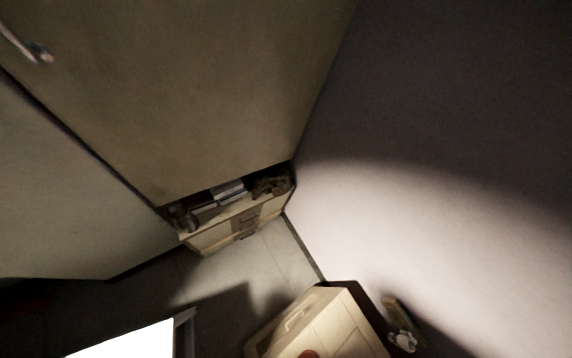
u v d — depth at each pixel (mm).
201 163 601
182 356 924
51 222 464
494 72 315
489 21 300
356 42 493
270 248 1336
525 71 289
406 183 518
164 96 368
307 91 601
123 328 924
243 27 346
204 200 830
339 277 1061
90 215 517
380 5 417
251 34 364
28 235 457
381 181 585
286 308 1080
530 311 391
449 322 564
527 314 397
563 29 251
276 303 1157
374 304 865
